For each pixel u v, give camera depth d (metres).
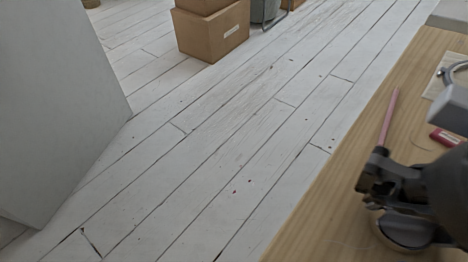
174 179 1.186
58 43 0.962
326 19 2.138
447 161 0.144
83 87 1.118
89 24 1.081
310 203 0.286
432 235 0.243
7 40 0.796
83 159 1.204
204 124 1.412
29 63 0.874
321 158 1.211
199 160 1.250
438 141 0.330
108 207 1.112
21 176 0.928
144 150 1.314
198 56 1.830
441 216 0.145
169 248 0.979
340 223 0.269
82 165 1.205
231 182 1.155
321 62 1.732
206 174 1.193
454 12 0.557
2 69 0.799
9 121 0.850
